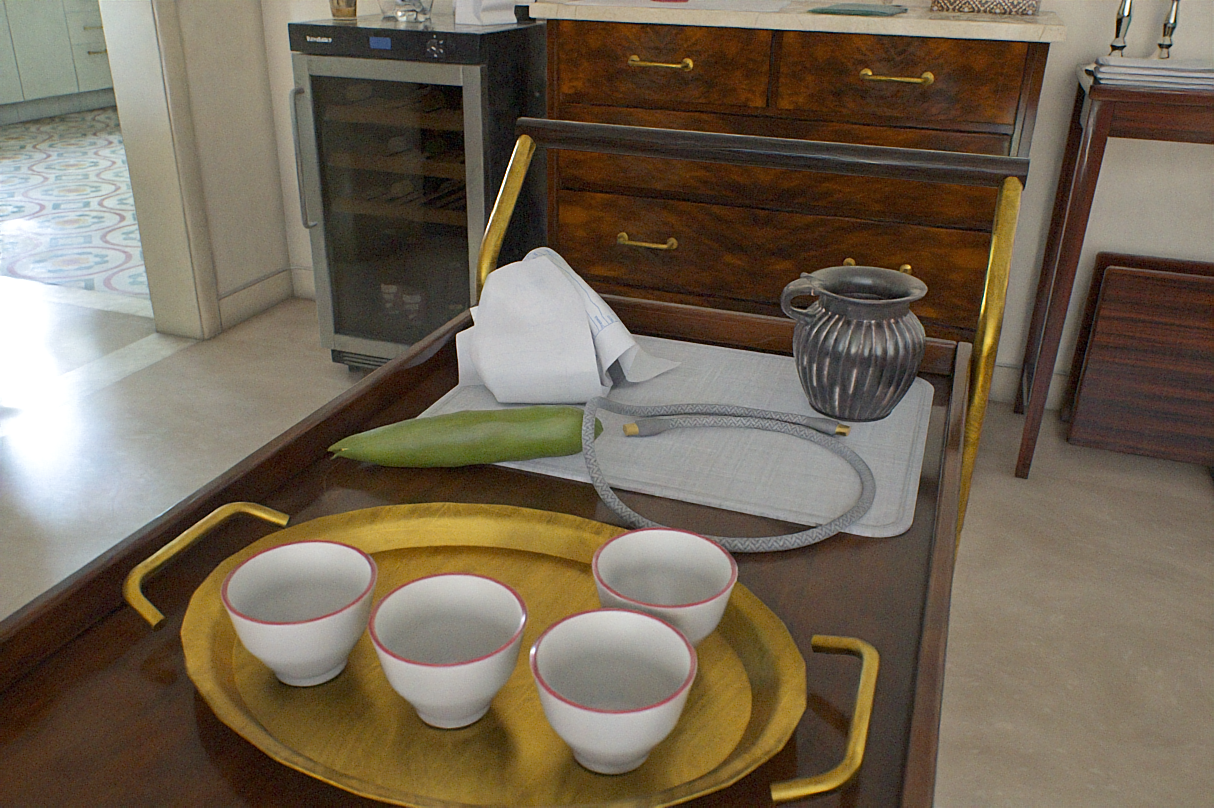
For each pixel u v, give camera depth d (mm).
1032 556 1873
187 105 2577
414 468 663
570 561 562
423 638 464
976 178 828
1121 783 1366
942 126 1898
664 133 906
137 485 2045
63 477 2068
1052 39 1746
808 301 2096
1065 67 2194
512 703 457
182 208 2629
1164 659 1608
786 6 2084
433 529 575
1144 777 1377
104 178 4558
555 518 573
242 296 2899
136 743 434
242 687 463
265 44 2835
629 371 798
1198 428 2111
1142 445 2162
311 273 3076
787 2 2224
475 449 648
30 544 1841
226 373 2573
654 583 508
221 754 429
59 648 486
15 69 5682
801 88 1938
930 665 448
